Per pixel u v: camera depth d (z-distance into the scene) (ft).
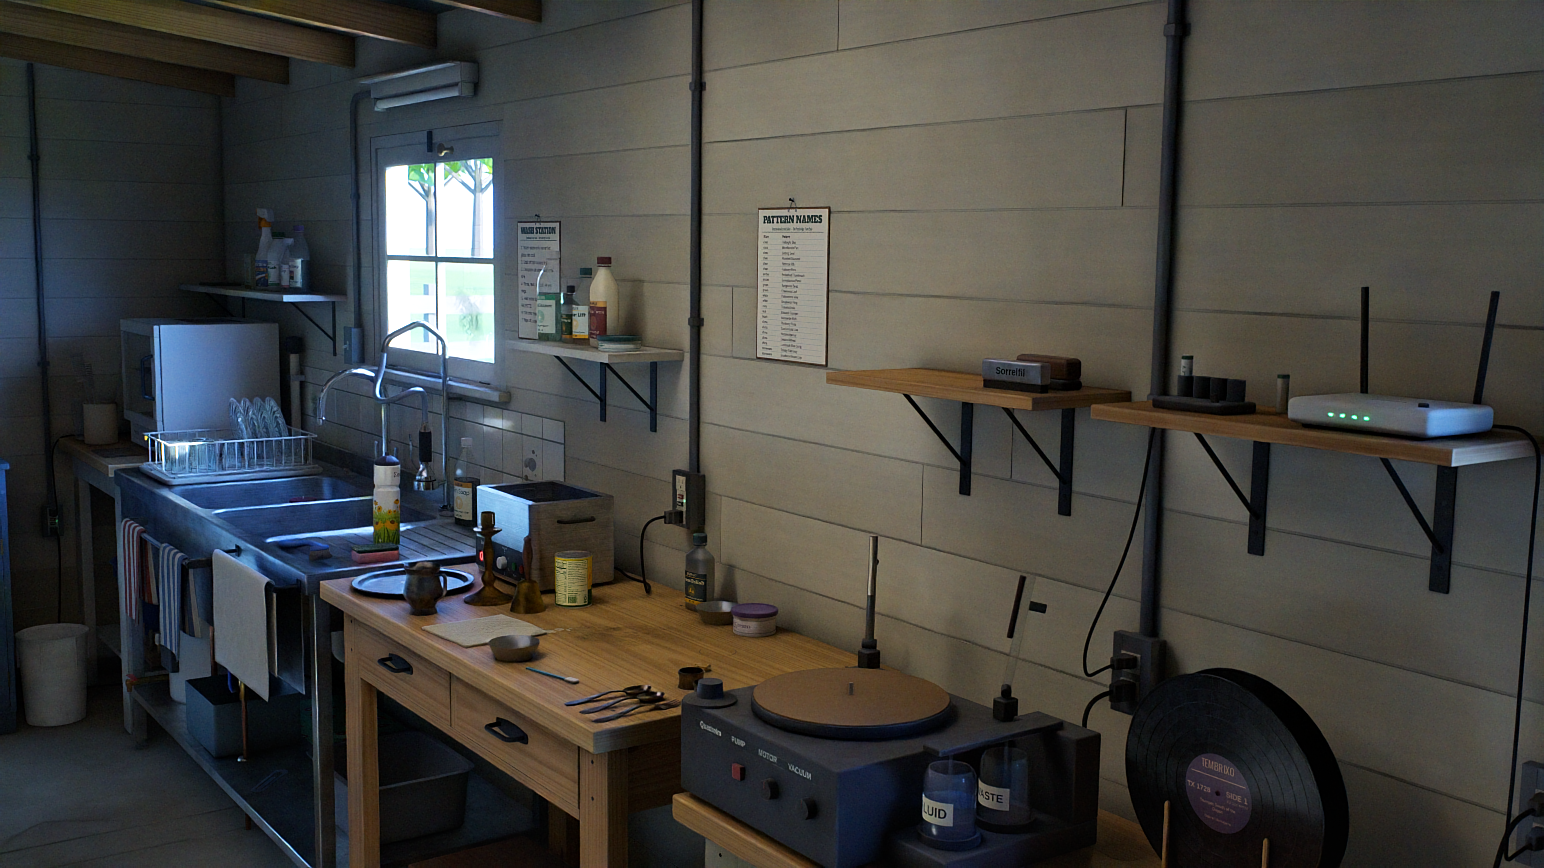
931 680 8.419
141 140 18.150
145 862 12.984
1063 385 7.052
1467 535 5.807
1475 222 5.703
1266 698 6.087
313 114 15.948
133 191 18.162
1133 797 6.540
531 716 7.945
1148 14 6.897
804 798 6.538
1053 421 7.539
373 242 14.813
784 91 9.186
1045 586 7.656
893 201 8.426
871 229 8.597
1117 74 7.067
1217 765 6.136
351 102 14.867
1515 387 5.618
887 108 8.418
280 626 11.381
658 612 9.791
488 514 9.934
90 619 17.964
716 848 7.406
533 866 10.637
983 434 7.955
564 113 11.466
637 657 8.717
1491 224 5.653
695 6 9.818
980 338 7.928
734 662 8.641
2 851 13.174
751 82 9.460
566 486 10.954
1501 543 5.699
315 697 10.983
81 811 14.116
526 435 12.316
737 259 9.708
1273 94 6.395
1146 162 6.960
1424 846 6.036
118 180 18.051
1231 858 6.143
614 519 11.231
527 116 11.964
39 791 14.609
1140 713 6.442
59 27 15.142
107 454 16.446
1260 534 6.568
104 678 18.378
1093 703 6.918
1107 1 7.088
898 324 8.458
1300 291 6.340
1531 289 5.546
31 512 17.903
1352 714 6.265
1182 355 6.387
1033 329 7.611
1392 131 5.955
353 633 10.449
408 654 9.630
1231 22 6.535
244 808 12.666
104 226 18.018
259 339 16.570
